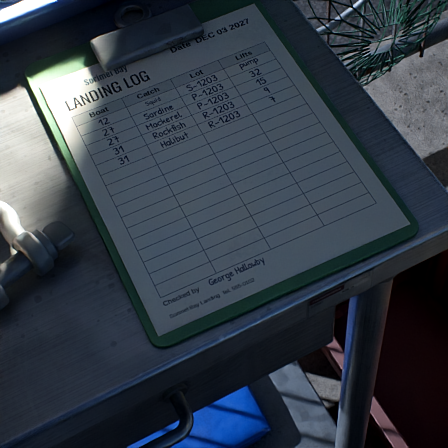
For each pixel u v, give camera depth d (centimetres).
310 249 71.2
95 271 72.0
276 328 70.9
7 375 67.5
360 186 74.2
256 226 72.7
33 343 68.8
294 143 77.0
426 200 73.7
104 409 67.3
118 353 67.9
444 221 72.5
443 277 160.7
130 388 66.8
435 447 151.7
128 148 77.9
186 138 78.1
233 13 85.9
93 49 83.4
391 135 77.5
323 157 76.0
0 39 84.9
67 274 72.0
